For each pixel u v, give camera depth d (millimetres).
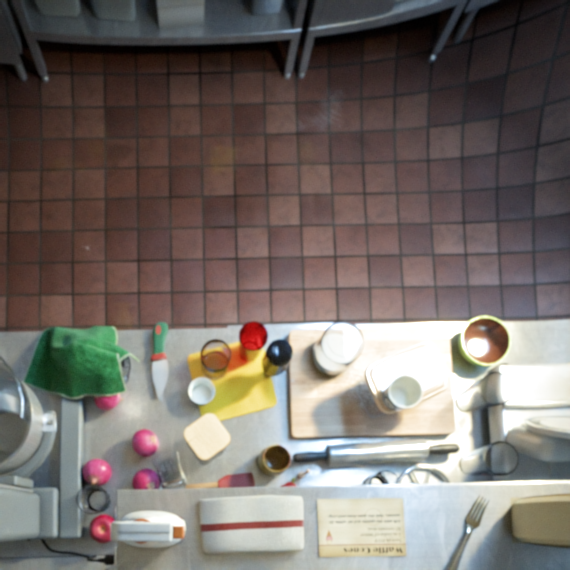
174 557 845
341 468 1359
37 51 2287
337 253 2345
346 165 2380
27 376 1377
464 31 2386
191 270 2340
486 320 1350
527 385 1290
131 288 2333
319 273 2337
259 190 2371
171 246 2351
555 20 2415
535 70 2404
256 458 1362
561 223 2352
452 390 1350
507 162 2377
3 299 2330
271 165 2383
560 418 1242
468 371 1380
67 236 2354
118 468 1360
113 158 2386
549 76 2403
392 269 2338
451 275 2335
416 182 2372
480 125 2391
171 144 2391
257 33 2216
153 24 2220
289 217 2360
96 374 1260
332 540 845
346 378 1353
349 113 2401
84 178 2378
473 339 1383
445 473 1357
